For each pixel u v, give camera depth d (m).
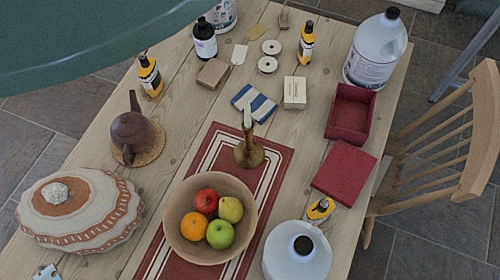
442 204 1.803
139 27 0.177
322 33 1.311
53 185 0.821
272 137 1.128
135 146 1.027
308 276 0.734
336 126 1.138
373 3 2.410
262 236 0.994
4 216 1.805
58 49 0.167
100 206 0.870
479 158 0.931
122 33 0.175
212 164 1.087
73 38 0.168
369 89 1.104
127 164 1.011
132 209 0.941
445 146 1.943
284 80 1.175
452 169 1.888
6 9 0.157
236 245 0.945
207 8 0.197
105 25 0.171
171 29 0.188
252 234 0.907
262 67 1.220
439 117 2.022
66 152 1.956
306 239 0.705
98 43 0.172
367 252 1.706
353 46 1.085
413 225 1.759
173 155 1.105
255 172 1.075
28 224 0.866
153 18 0.179
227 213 0.930
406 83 2.125
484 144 0.941
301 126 1.144
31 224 0.862
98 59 0.177
